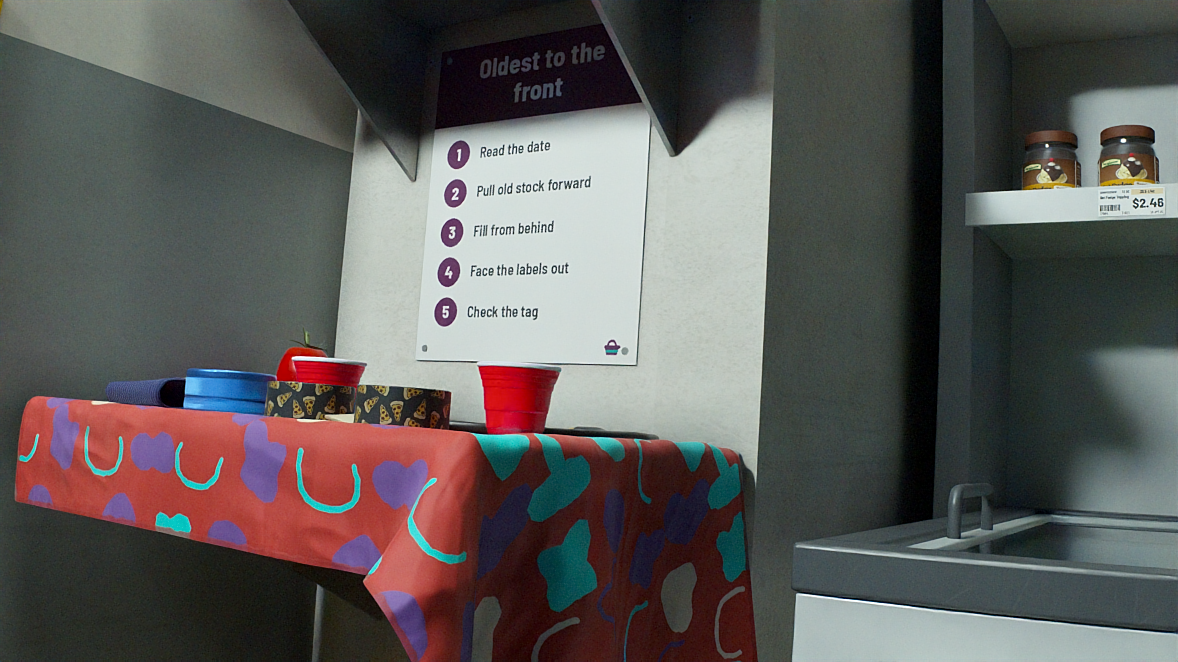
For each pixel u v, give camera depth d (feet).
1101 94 4.600
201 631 3.240
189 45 3.219
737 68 3.060
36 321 2.785
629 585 2.373
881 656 2.241
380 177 3.755
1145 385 4.360
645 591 2.447
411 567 1.716
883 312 3.872
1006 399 4.583
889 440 3.935
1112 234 4.030
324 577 3.276
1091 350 4.497
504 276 3.395
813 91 3.269
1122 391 4.407
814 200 3.262
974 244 4.033
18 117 2.732
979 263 4.107
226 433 2.215
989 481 4.274
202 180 3.270
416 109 3.662
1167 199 3.527
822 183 3.326
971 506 3.985
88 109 2.919
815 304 3.261
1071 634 2.045
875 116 3.818
